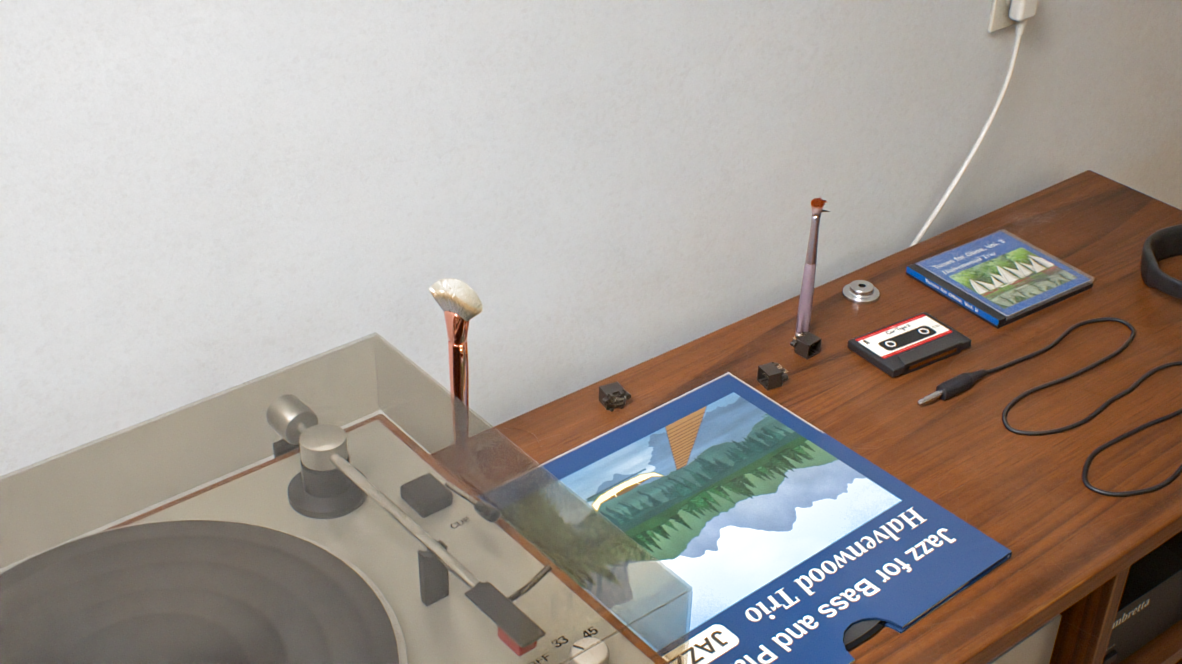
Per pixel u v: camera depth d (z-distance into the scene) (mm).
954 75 1545
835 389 1340
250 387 1142
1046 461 1257
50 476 1064
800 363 1375
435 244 1197
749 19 1311
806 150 1445
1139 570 1366
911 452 1263
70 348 1028
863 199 1541
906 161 1559
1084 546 1165
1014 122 1657
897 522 1174
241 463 1171
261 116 1041
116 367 1058
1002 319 1430
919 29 1473
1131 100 1800
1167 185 1959
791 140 1423
